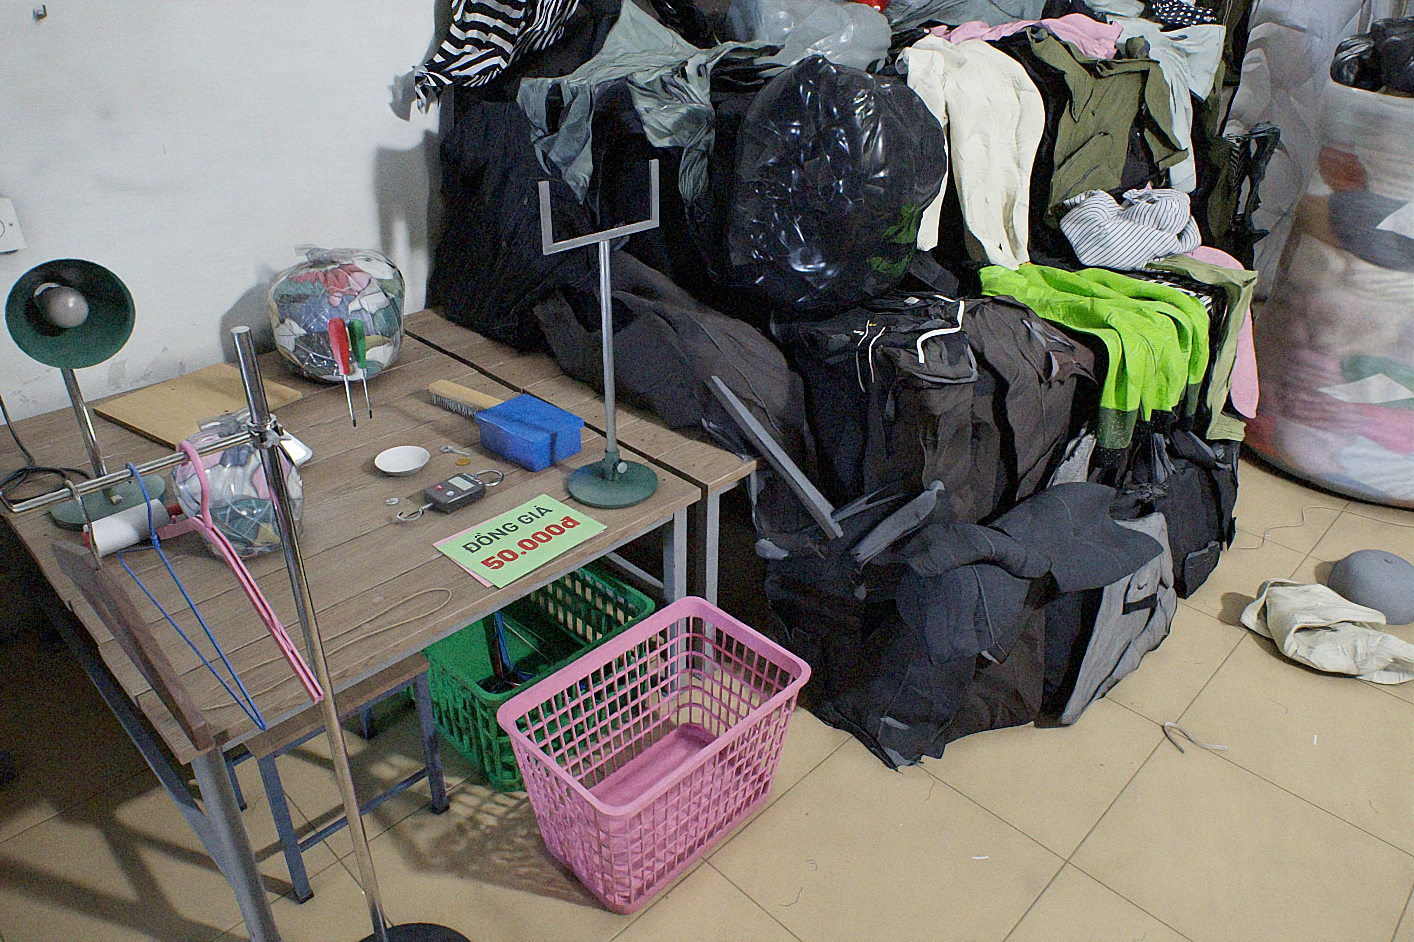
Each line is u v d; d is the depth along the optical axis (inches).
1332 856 60.67
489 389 76.67
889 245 66.62
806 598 68.77
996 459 66.24
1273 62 136.92
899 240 67.34
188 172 73.92
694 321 67.28
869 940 55.16
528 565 55.79
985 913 56.79
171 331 77.10
